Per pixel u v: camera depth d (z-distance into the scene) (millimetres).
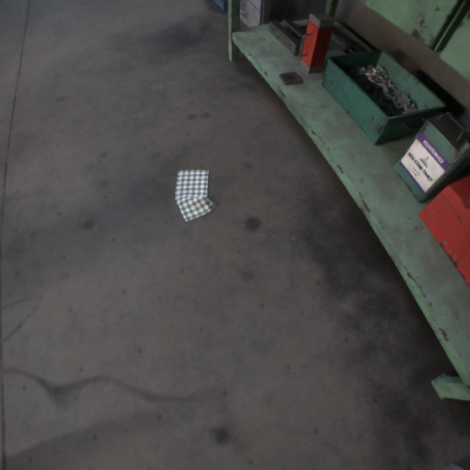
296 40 1248
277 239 1014
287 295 920
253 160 1184
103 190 1119
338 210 1070
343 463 683
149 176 1148
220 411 757
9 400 749
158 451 702
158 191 1112
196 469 682
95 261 974
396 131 961
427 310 728
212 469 682
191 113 1328
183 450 705
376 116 925
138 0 2069
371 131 979
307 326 872
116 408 754
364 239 1013
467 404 741
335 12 1467
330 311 893
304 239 1014
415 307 890
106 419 738
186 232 1028
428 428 716
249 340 854
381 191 895
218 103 1362
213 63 1543
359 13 1451
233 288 932
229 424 740
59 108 1387
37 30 1875
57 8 2064
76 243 1007
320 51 1113
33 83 1521
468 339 668
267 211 1068
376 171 935
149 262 974
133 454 696
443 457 680
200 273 956
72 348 832
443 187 826
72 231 1031
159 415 749
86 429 722
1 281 932
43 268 959
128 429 727
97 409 750
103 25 1857
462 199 679
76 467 675
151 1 2047
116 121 1315
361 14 1441
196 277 949
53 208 1081
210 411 757
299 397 773
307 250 994
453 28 447
